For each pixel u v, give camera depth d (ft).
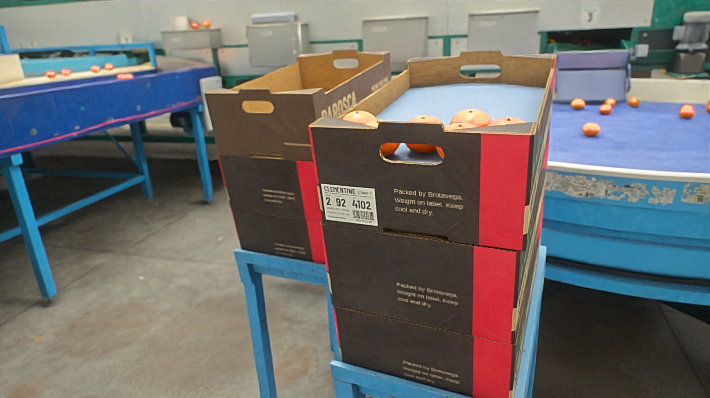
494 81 3.303
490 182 1.918
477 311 2.225
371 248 2.325
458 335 2.338
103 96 8.669
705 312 6.093
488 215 1.988
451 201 2.029
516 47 9.640
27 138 7.311
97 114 8.561
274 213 3.972
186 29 11.584
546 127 2.757
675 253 3.804
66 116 7.950
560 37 14.389
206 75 11.666
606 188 3.858
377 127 2.014
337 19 11.032
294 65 4.849
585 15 9.569
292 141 3.566
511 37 9.604
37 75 10.243
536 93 2.956
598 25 9.572
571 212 4.078
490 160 1.877
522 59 3.109
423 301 2.336
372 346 2.631
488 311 2.198
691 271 3.809
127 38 12.811
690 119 7.344
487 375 2.375
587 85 9.082
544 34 9.905
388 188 2.128
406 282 2.328
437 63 3.346
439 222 2.100
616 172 3.779
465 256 2.117
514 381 2.422
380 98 2.911
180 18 11.669
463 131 1.881
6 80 9.176
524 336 2.915
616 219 3.907
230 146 3.839
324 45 11.342
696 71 8.944
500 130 1.848
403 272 2.307
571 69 9.289
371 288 2.444
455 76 3.387
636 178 3.730
